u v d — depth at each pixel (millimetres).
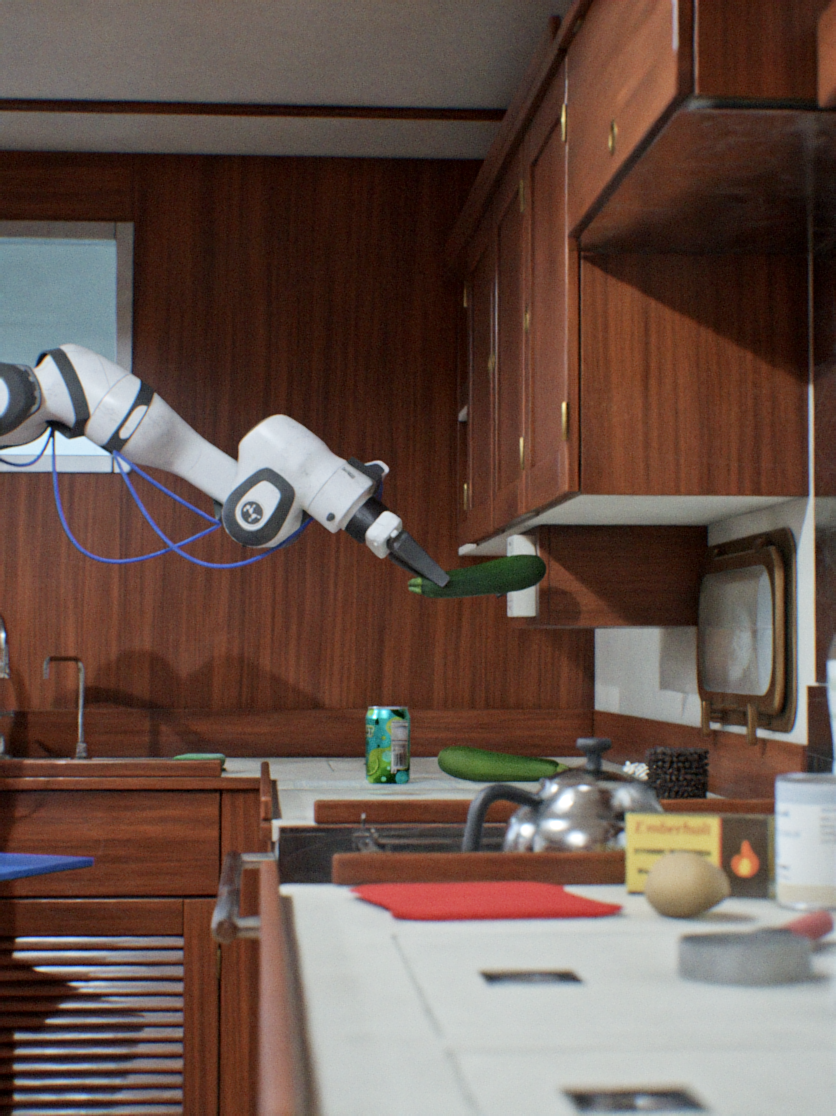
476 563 4083
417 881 1780
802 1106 919
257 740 3985
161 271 4063
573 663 4088
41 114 3784
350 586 4063
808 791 1620
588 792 1968
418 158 4109
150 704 4025
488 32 3279
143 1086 3348
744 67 1839
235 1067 3349
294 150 4050
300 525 3010
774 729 2638
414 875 1780
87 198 4058
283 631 4049
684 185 2126
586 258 2489
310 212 4089
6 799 3341
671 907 1556
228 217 4077
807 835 1619
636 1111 955
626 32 2082
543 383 2733
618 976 1288
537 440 2789
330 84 3580
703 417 2491
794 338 2503
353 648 4058
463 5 3142
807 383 2502
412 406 4087
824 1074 989
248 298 4073
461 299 4038
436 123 3842
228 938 1789
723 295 2499
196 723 3978
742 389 2496
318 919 1562
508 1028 1109
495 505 3220
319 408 4073
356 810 2430
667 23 1871
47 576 4021
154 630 4031
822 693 2384
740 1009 1170
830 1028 1111
